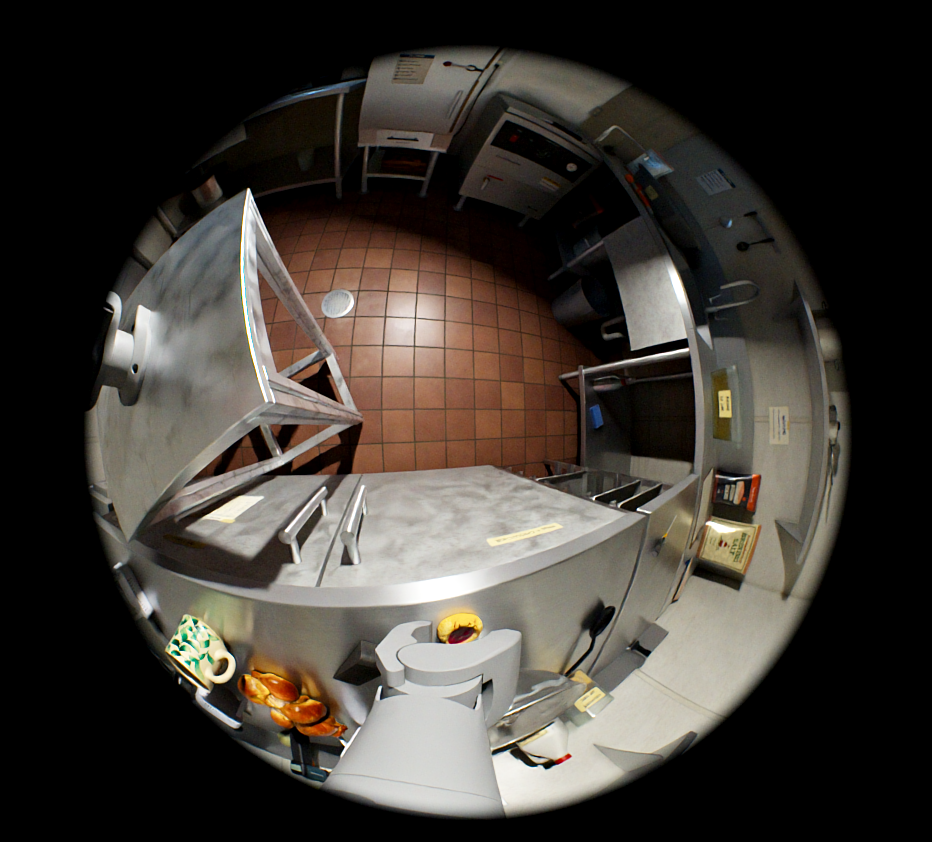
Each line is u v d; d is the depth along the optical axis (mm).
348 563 268
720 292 569
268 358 163
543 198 913
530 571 252
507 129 406
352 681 156
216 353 111
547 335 1338
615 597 340
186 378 96
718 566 614
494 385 1215
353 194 840
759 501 457
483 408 1197
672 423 1084
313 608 159
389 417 1036
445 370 1121
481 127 500
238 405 126
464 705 65
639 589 389
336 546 309
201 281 86
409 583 231
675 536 453
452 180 1065
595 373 1098
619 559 324
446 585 231
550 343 1347
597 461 1225
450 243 1096
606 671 408
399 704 52
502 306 1223
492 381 1211
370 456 1009
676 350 631
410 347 1056
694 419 927
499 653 105
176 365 87
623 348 1407
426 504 544
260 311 158
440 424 1121
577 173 631
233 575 155
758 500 465
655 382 1187
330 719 115
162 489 78
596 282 1119
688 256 677
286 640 139
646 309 699
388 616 187
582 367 1163
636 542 343
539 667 280
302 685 131
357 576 241
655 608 500
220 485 330
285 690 99
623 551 326
